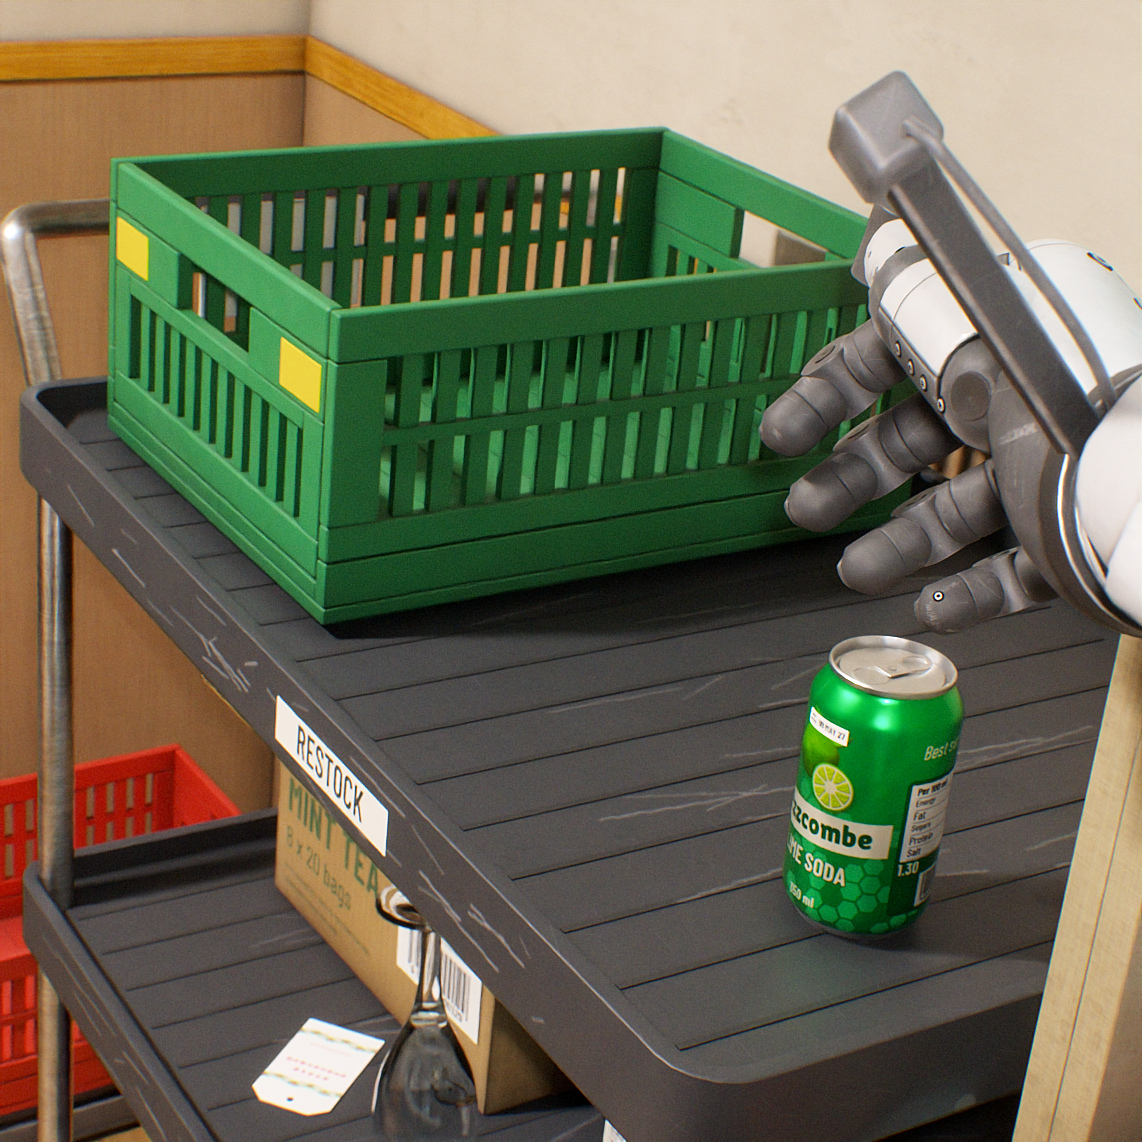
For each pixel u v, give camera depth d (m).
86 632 2.386
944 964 0.986
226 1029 1.474
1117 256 1.365
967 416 0.590
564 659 1.218
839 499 0.746
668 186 1.559
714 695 1.197
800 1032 0.932
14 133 2.131
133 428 1.395
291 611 1.240
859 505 0.752
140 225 1.340
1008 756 1.165
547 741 1.135
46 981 1.602
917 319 0.619
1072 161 1.385
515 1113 1.424
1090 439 0.505
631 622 1.268
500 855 1.034
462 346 1.185
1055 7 1.379
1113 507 0.485
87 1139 2.195
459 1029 1.426
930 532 0.742
